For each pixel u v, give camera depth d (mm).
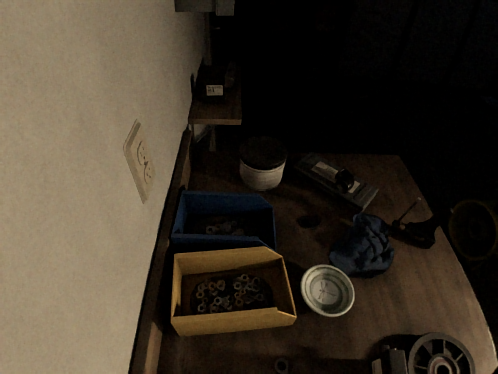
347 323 446
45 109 184
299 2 2599
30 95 167
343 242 550
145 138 393
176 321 370
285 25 2224
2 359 131
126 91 334
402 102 2851
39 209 180
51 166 194
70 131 217
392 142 2320
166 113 535
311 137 2330
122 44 313
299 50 2975
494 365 370
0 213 144
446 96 3040
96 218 265
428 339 401
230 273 503
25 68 159
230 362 402
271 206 568
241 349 416
